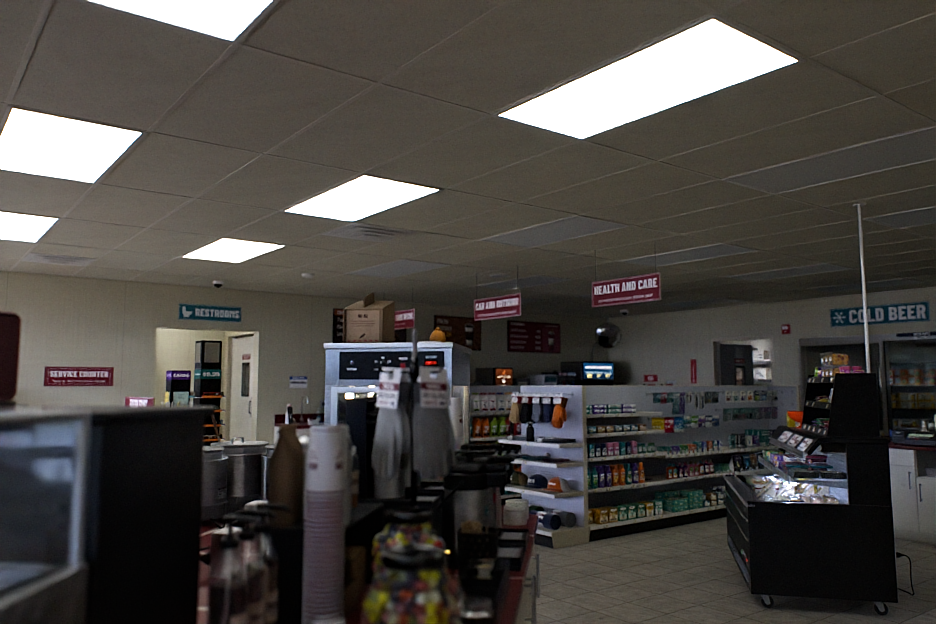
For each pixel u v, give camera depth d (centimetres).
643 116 354.6
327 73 306.4
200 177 459.1
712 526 754.2
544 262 776.5
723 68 301.1
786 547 471.5
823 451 481.9
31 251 710.9
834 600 494.2
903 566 586.9
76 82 315.3
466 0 248.4
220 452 306.3
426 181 468.4
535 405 709.4
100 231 619.2
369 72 305.5
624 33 271.8
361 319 317.2
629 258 752.4
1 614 103.1
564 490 672.6
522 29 268.7
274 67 300.6
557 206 534.0
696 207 537.3
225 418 1092.5
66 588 116.5
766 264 790.3
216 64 297.3
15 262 774.1
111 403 882.3
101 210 545.1
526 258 752.0
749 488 584.3
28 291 840.3
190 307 946.5
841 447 512.9
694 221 583.1
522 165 434.6
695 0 248.3
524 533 265.6
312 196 504.1
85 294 875.3
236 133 379.1
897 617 457.9
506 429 902.4
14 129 372.0
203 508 293.4
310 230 615.8
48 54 288.7
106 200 515.8
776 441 580.1
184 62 295.9
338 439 169.0
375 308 317.5
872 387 481.8
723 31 269.6
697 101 336.9
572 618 456.4
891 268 817.9
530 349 1288.2
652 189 487.9
